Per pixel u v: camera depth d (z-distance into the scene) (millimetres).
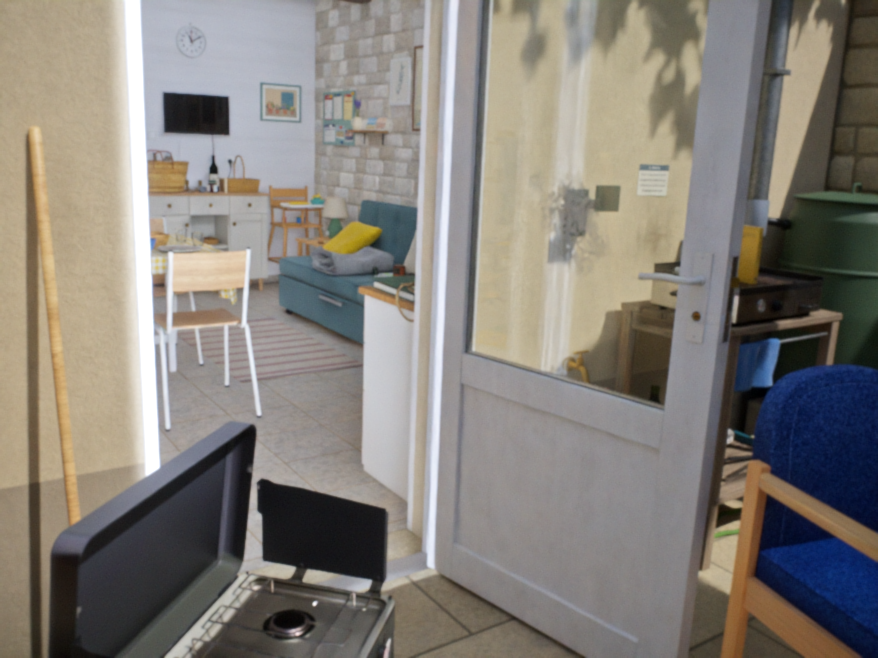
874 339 2790
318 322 5530
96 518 1049
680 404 1740
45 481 1774
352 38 6480
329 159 7041
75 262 1714
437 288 2348
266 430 3588
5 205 1615
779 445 1642
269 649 1329
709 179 1623
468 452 2268
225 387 4182
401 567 2450
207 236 6850
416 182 5884
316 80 7087
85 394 1785
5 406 1695
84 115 1662
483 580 2274
